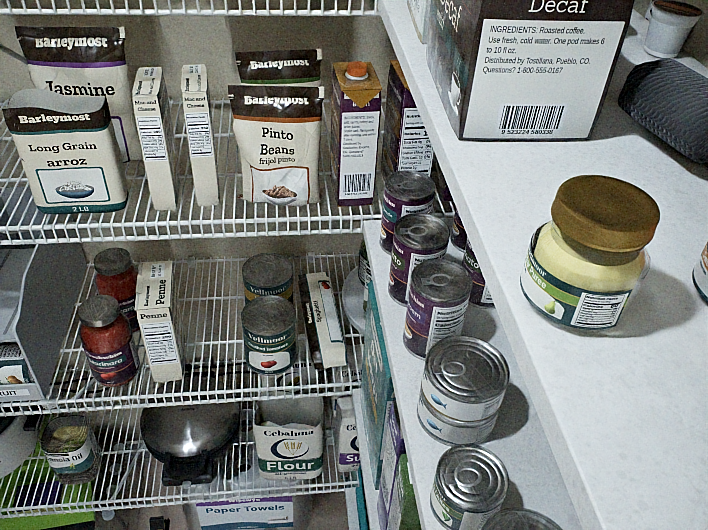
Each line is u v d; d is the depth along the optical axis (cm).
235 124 88.8
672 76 45.8
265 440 134.7
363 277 136.6
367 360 105.8
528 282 34.0
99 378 116.8
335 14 75.5
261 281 126.0
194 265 148.2
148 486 190.2
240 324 164.8
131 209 138.1
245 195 96.6
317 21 116.0
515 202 42.4
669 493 26.7
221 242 146.7
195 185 93.2
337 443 142.1
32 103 86.5
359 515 126.4
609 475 27.2
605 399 30.3
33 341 112.0
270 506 168.9
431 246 74.8
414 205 82.8
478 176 44.6
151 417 145.2
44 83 94.0
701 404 30.3
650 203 31.2
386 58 122.0
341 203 97.0
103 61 92.6
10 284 118.4
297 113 87.0
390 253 88.9
